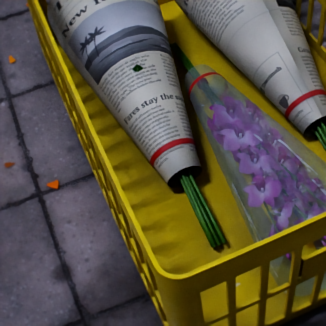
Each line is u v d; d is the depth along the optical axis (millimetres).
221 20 922
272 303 738
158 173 865
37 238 815
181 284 535
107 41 860
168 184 834
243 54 910
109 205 802
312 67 892
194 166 855
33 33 1082
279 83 881
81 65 891
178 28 1058
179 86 878
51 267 787
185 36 1045
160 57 868
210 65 999
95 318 741
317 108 863
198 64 1001
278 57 884
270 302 738
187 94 960
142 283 773
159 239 798
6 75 1016
